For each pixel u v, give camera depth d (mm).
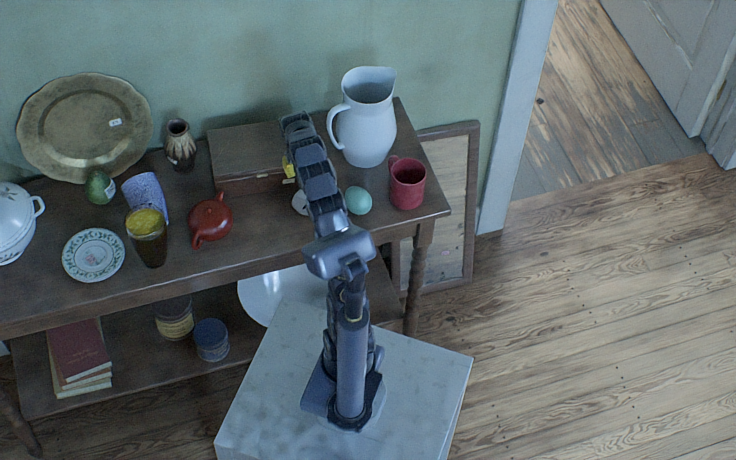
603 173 3450
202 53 2262
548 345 3060
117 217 2328
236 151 2338
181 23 2168
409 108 2666
